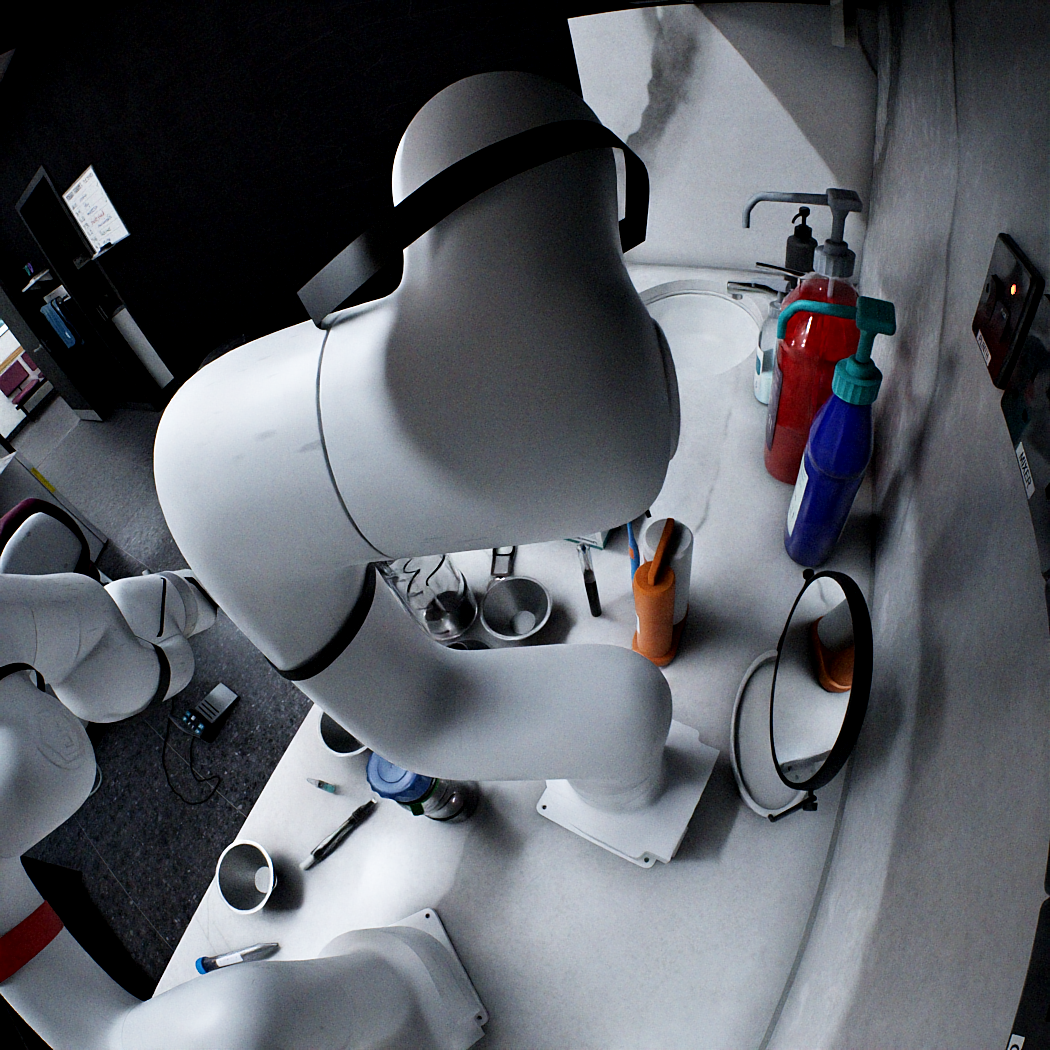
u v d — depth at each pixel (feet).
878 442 2.040
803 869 1.224
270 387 0.390
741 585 1.882
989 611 0.764
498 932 1.317
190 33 3.255
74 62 3.632
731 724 1.522
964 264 1.020
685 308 3.636
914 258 1.546
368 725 0.757
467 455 0.370
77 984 0.553
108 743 5.699
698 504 2.169
